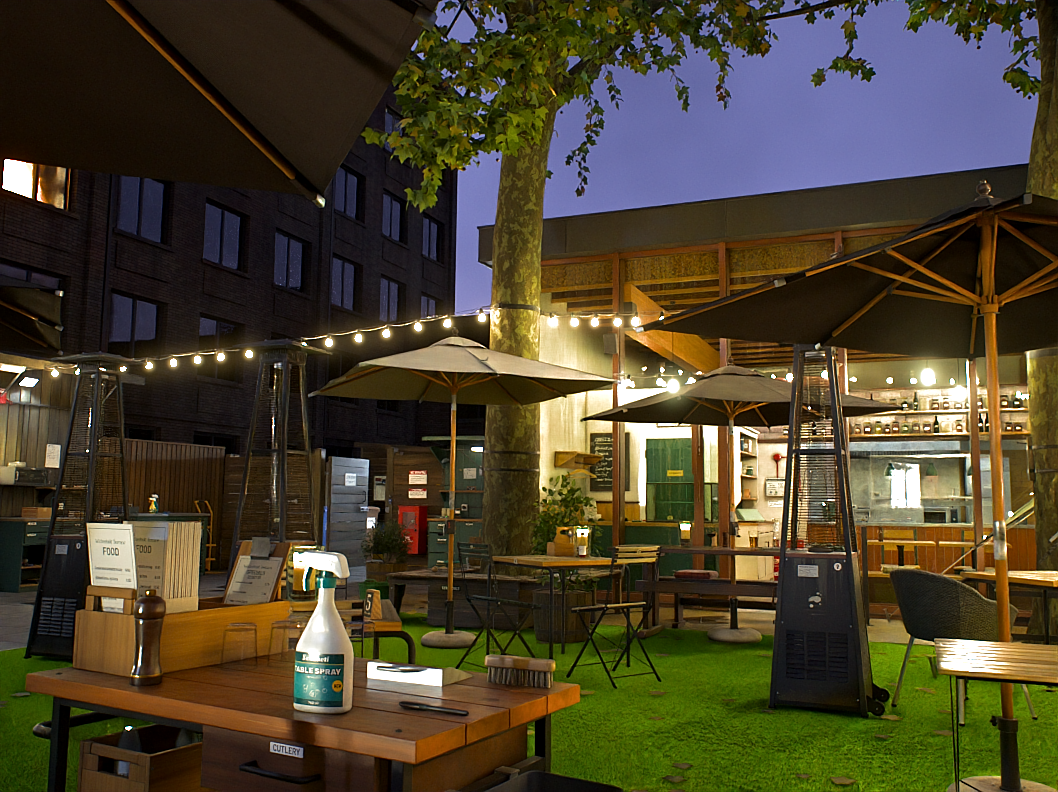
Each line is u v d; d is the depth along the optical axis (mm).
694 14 9848
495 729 1596
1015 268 4001
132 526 1918
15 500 11698
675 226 10503
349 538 15259
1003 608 3507
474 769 1689
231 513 15286
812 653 5174
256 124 2161
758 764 4102
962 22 7272
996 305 3624
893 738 4565
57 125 2094
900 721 4929
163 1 1779
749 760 4161
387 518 14145
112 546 1953
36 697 5275
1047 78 7050
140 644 1817
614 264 11003
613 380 7069
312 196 2399
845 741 4493
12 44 1892
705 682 5961
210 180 2325
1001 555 3527
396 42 1627
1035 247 3782
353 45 1677
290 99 1963
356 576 14137
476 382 7704
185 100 2090
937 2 7434
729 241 10510
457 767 1645
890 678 6194
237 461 15355
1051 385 6704
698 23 9909
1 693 5375
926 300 4297
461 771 1654
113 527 1947
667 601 10336
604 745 4395
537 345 9252
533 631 8289
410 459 14109
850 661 5087
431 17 1516
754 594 7637
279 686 1810
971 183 9359
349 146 2067
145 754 1814
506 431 9050
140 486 13759
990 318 3632
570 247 10971
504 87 7511
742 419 9087
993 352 3616
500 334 9161
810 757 4213
